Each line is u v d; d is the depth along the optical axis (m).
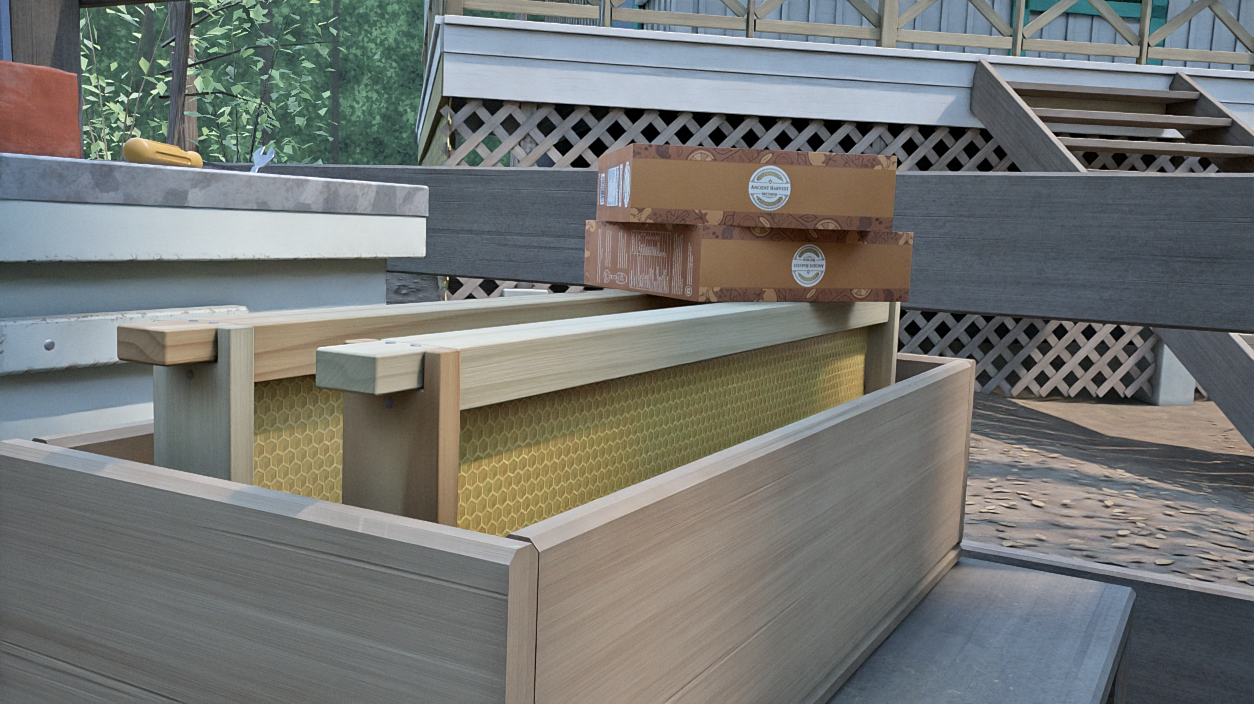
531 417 0.363
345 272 0.892
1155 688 0.890
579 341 0.363
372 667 0.280
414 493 0.302
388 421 0.305
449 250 1.201
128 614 0.325
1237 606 0.857
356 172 1.256
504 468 0.352
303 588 0.289
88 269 0.697
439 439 0.297
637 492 0.317
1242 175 0.833
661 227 0.552
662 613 0.330
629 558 0.308
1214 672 0.869
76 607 0.337
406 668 0.274
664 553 0.327
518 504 0.361
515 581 0.259
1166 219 0.858
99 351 0.687
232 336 0.333
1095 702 0.505
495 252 1.171
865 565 0.515
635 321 0.406
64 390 0.690
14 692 0.355
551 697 0.278
